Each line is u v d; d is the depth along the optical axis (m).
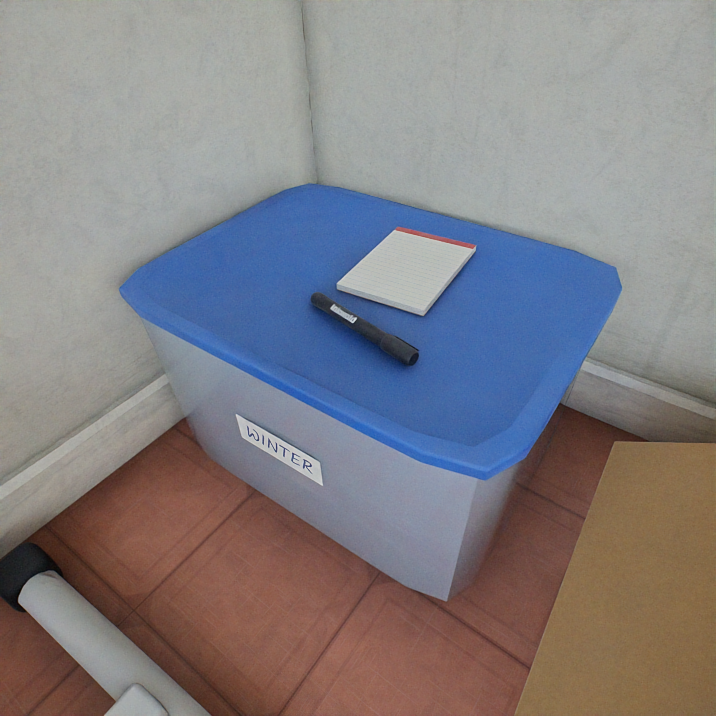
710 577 0.371
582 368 0.748
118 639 0.528
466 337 0.511
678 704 0.318
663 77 0.523
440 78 0.654
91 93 0.540
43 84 0.503
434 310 0.546
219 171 0.705
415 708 0.513
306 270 0.612
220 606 0.590
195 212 0.698
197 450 0.758
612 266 0.595
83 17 0.510
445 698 0.518
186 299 0.573
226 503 0.690
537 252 0.627
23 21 0.474
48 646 0.566
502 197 0.692
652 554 0.405
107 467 0.722
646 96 0.540
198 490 0.706
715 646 0.334
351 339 0.514
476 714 0.508
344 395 0.456
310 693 0.524
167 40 0.583
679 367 0.677
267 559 0.630
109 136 0.570
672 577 0.383
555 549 0.630
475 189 0.709
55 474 0.659
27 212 0.533
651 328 0.670
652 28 0.508
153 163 0.623
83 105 0.538
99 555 0.641
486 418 0.432
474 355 0.491
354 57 0.709
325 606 0.587
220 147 0.692
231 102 0.680
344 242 0.659
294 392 0.466
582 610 0.393
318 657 0.548
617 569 0.408
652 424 0.730
